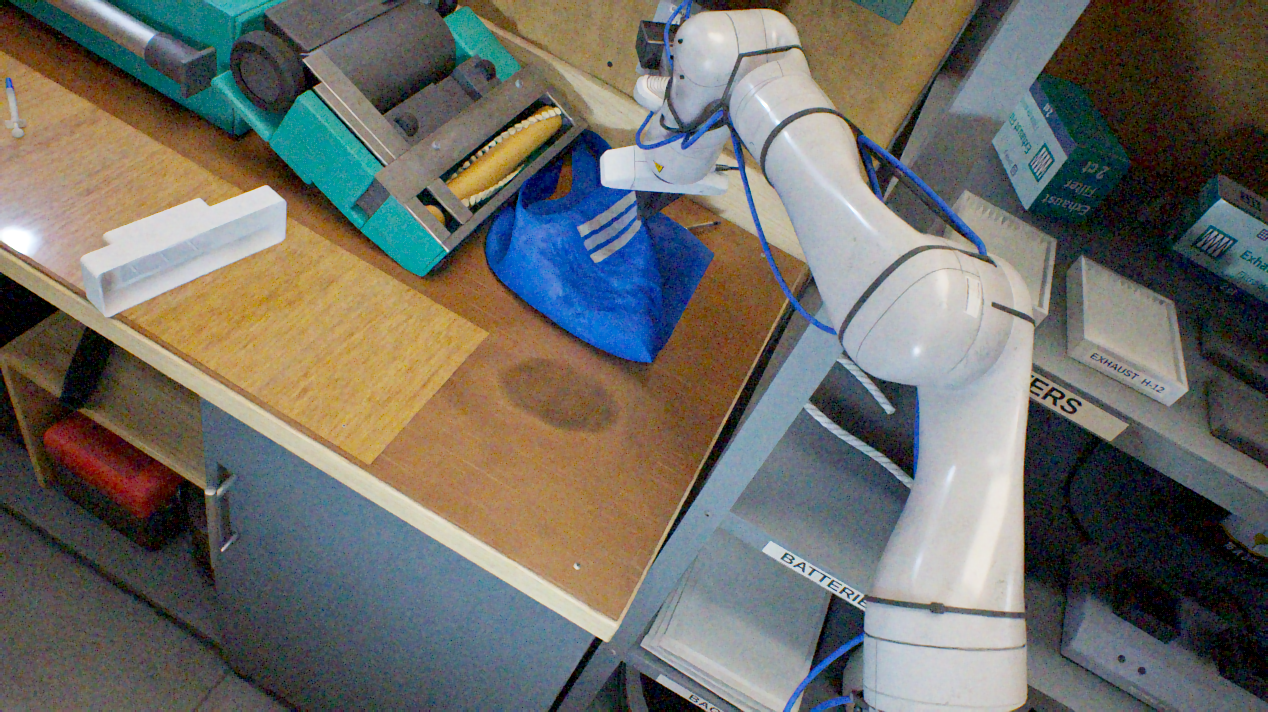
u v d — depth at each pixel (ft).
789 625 4.032
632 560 2.748
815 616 4.103
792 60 2.226
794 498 3.197
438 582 3.068
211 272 2.978
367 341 2.988
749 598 4.062
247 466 3.143
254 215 3.092
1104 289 2.490
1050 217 2.772
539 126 3.717
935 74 3.241
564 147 3.894
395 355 2.985
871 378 3.759
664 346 3.411
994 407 1.754
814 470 3.316
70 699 4.562
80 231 2.923
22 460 4.938
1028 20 1.772
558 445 2.952
